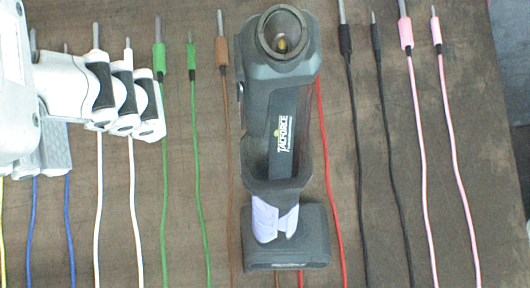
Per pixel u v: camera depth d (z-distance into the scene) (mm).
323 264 907
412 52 998
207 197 939
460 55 998
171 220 931
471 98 981
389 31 1006
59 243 921
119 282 909
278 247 881
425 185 944
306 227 896
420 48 1000
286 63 599
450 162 957
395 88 984
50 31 999
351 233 930
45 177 943
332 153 958
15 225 926
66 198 932
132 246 921
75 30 999
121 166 949
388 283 913
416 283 914
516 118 1940
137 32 1000
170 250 920
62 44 994
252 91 624
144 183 943
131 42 996
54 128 476
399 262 921
